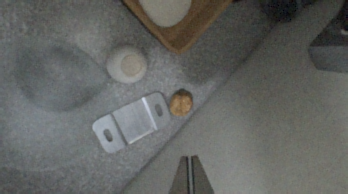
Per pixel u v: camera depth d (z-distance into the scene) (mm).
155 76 370
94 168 363
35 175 329
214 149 326
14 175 318
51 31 297
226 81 435
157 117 383
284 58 369
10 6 274
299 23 413
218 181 282
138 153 389
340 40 256
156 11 326
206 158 324
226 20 401
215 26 395
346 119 232
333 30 275
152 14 327
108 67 321
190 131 396
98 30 320
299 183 218
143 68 317
